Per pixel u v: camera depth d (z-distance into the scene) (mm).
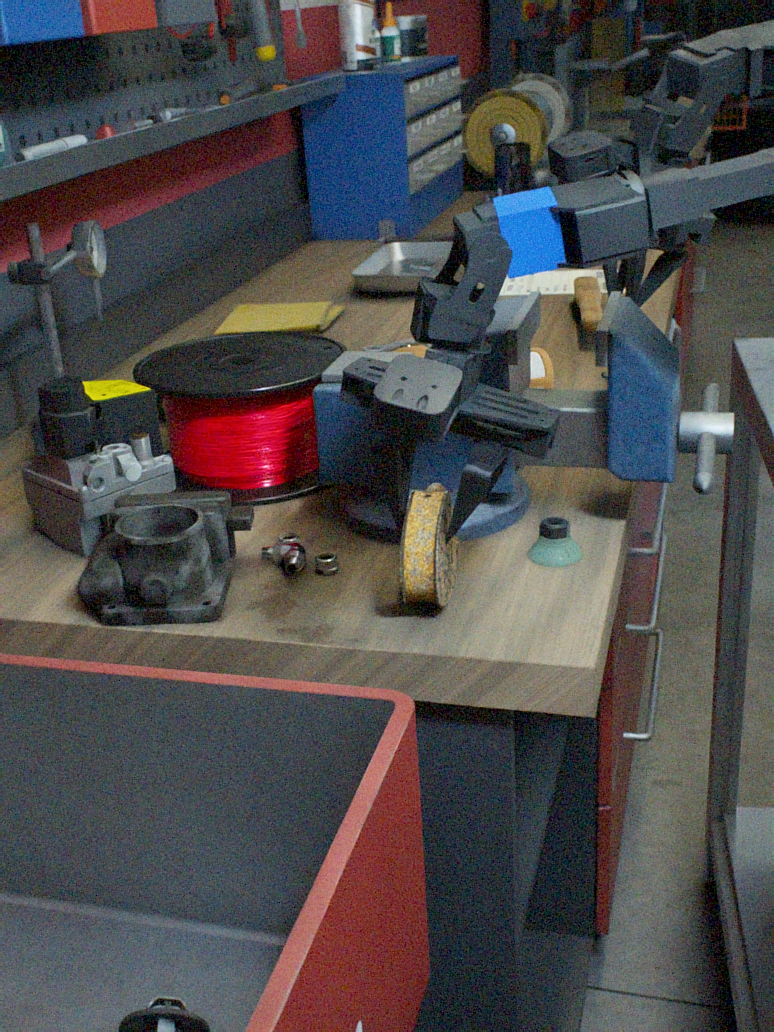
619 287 1167
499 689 842
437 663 847
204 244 1895
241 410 1100
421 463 1021
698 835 2031
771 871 1720
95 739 838
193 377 1121
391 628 883
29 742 856
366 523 1031
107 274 1602
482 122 2761
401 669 857
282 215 2146
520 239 776
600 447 997
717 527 3138
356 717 771
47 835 889
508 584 935
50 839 889
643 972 1762
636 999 1716
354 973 644
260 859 841
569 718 1531
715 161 8968
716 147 9493
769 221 6694
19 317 1407
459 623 883
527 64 3945
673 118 1055
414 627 882
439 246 1986
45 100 1373
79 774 856
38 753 858
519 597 914
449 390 744
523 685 835
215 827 841
